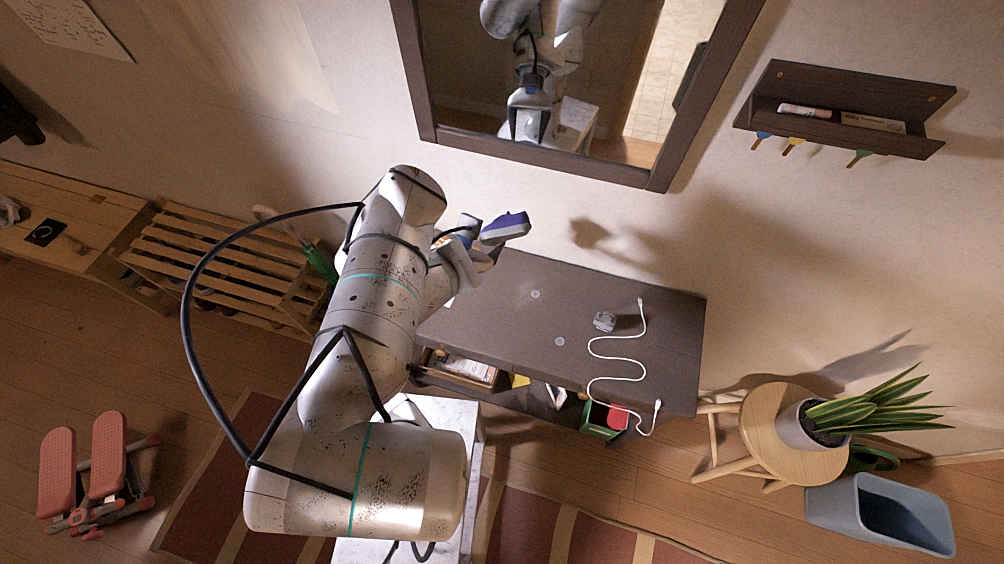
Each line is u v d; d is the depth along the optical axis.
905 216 0.771
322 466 0.344
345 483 0.343
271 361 1.934
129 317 2.052
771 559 1.546
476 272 0.759
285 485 0.334
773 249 0.940
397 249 0.509
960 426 1.356
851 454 1.574
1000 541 1.565
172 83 1.093
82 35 1.032
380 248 0.501
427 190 0.599
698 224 0.945
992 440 1.370
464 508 1.045
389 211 0.552
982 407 1.225
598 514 1.621
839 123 0.589
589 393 1.160
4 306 2.091
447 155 1.003
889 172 0.709
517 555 1.559
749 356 1.385
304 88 0.959
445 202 0.614
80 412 1.840
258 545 1.588
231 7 0.832
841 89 0.611
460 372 1.703
